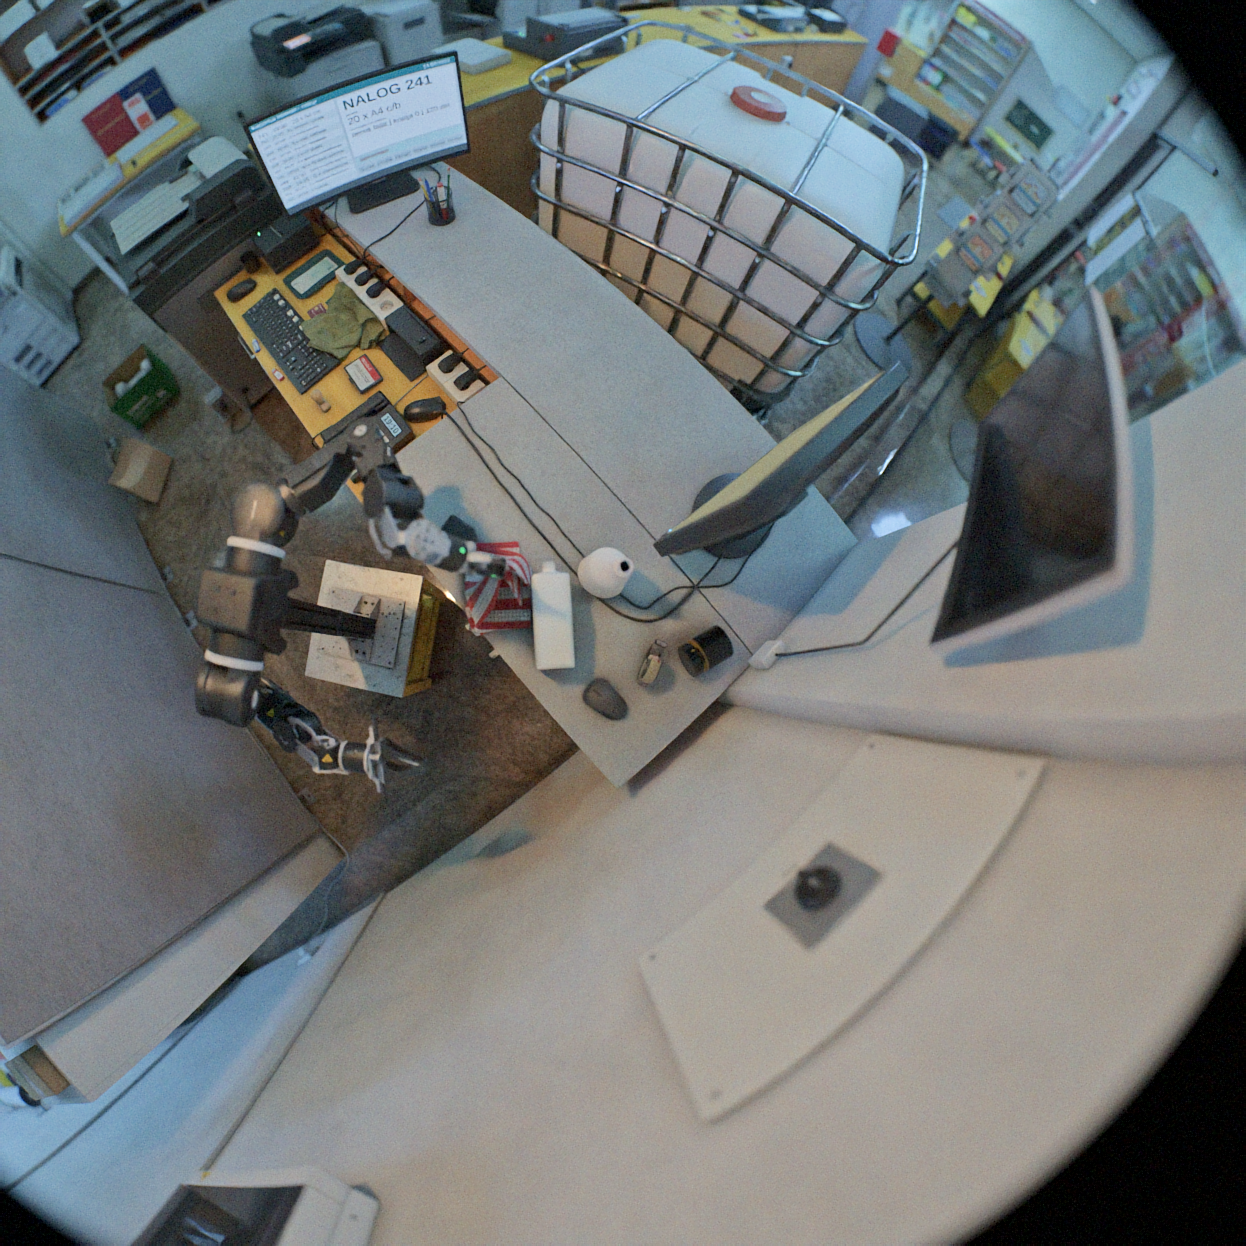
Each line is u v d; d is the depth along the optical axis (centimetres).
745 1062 23.3
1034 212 90.3
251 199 122.4
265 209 129.2
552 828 118.7
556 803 136.1
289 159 101.6
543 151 125.7
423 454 109.6
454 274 120.3
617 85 108.9
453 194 127.6
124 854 79.4
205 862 102.6
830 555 104.5
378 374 128.9
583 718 98.1
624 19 133.0
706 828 68.1
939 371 204.1
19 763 66.6
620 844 84.4
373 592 146.5
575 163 124.2
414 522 70.4
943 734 39.9
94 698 106.1
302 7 171.7
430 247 122.7
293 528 81.8
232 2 138.5
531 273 120.2
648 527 106.0
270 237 129.9
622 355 114.7
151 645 151.4
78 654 110.0
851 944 27.9
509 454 109.5
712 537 72.5
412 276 120.4
